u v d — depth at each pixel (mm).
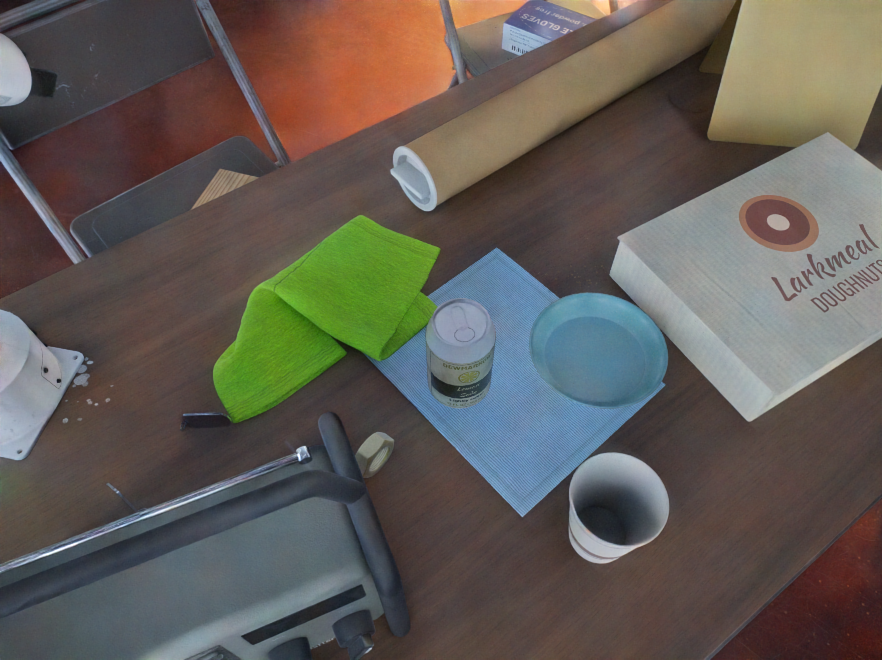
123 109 2149
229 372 729
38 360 692
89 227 1269
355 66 2260
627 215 872
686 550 636
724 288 720
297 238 856
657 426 707
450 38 1506
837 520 650
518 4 2454
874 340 750
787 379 658
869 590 1321
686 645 591
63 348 768
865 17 844
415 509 660
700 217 777
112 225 1269
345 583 471
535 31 1488
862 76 881
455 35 1504
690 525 649
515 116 862
